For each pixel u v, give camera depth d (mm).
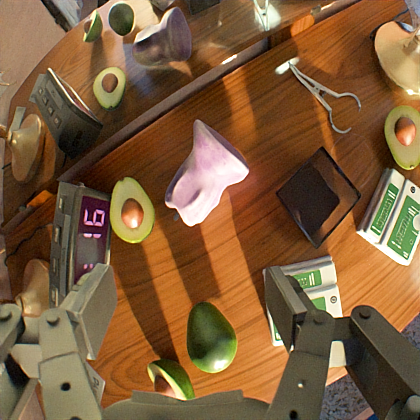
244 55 430
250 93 381
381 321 55
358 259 267
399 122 305
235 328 229
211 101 376
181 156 335
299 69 400
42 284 182
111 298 64
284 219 296
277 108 369
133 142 343
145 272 255
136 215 250
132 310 226
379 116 359
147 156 334
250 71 400
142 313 226
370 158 330
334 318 65
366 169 323
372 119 357
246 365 204
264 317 237
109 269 68
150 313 228
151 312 229
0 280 159
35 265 197
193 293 248
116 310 221
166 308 235
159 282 251
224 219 296
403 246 247
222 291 252
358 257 269
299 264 260
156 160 331
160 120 361
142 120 374
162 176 320
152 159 332
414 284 242
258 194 312
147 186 312
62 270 167
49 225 259
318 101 373
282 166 329
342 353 53
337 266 265
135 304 231
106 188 306
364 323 56
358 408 551
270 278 91
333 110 365
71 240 186
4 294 152
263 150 339
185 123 359
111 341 193
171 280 254
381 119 357
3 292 152
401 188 287
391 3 481
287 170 326
